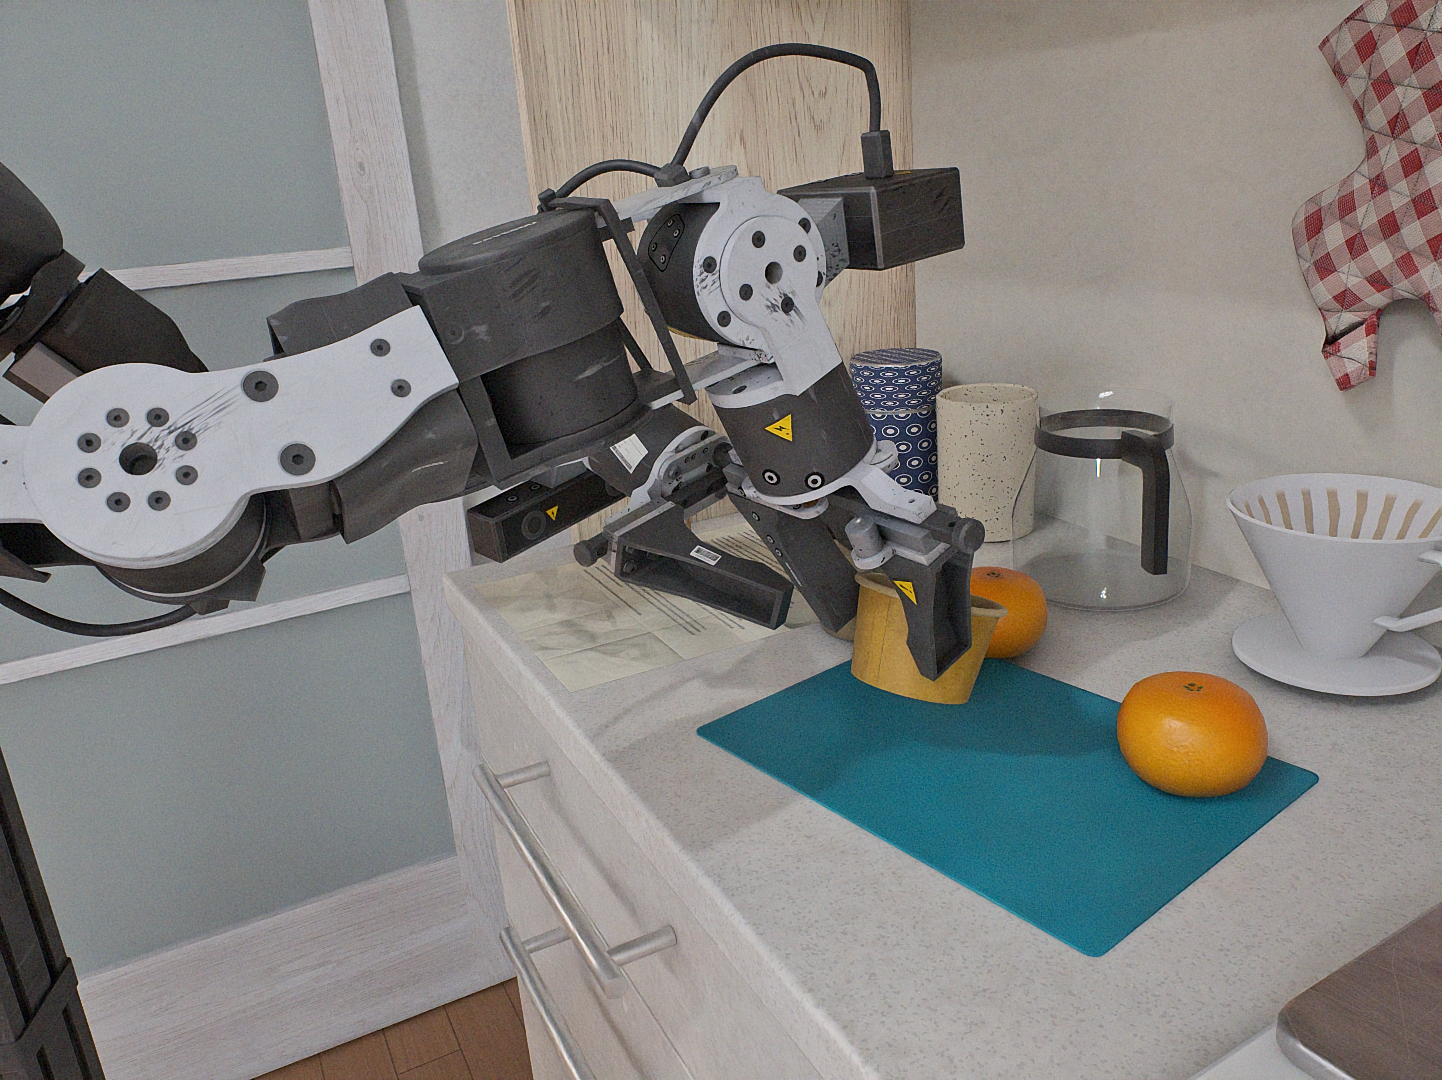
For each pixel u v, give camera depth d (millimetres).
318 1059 1589
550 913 795
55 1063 575
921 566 430
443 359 351
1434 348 585
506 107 1419
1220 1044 363
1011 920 428
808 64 871
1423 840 456
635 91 814
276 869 1508
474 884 1638
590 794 629
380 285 356
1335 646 579
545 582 818
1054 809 494
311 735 1483
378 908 1577
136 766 1391
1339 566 540
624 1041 679
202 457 323
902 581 452
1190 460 743
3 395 1228
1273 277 660
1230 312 691
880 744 559
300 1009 1562
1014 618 618
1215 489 730
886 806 506
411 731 1547
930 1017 384
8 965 552
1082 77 757
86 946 1419
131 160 1227
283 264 1314
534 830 785
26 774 1336
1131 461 657
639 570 556
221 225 1283
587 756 588
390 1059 1579
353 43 1285
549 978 849
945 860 465
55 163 1196
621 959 530
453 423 353
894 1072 362
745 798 524
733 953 451
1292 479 626
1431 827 464
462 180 1417
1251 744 475
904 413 881
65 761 1352
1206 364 715
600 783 576
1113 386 790
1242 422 700
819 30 868
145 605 1349
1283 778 504
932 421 892
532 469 385
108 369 321
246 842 1480
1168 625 669
